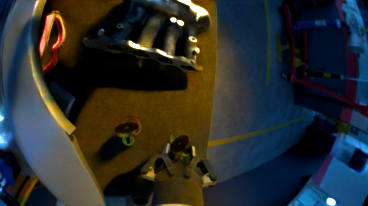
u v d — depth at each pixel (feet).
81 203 0.576
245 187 4.989
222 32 3.633
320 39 3.523
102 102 0.867
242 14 3.637
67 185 0.493
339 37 2.096
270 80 4.767
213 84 1.083
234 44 3.855
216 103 4.221
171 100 1.017
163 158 0.746
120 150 1.003
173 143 0.944
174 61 0.807
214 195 4.772
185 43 0.809
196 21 0.722
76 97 0.791
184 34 0.791
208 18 0.735
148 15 0.679
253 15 3.759
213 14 0.917
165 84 0.971
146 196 0.890
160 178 0.586
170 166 0.663
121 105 0.916
